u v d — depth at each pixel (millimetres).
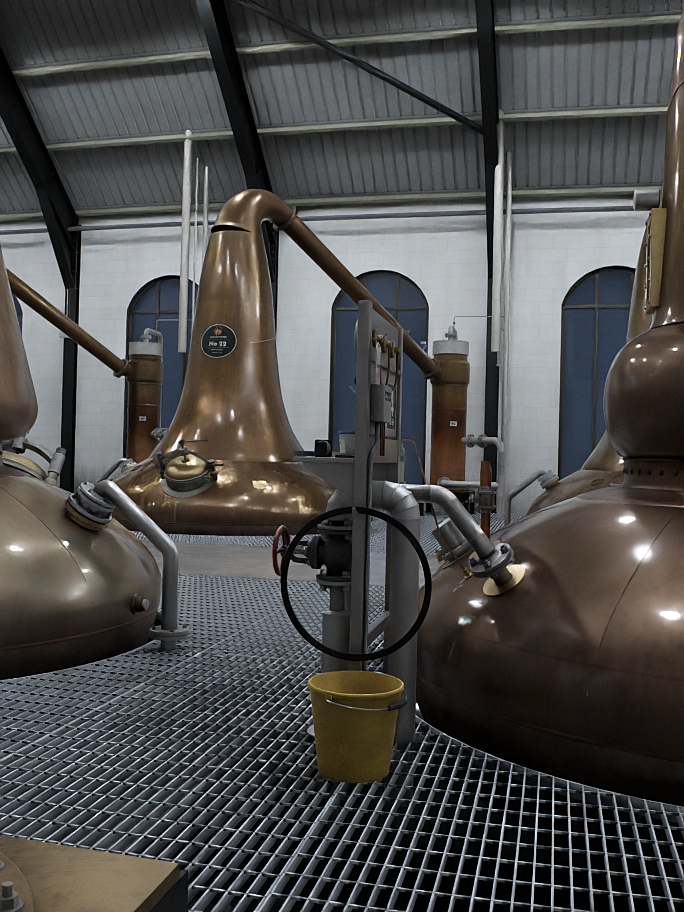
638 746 2479
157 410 15433
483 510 3463
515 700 2749
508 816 3043
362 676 2751
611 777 2551
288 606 2841
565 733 2623
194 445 10659
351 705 2489
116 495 4245
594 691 2562
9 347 4408
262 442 10773
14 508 4023
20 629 3587
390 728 2552
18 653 3601
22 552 3772
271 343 11310
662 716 2437
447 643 3082
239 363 10961
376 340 2928
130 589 4171
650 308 3631
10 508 4006
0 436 4388
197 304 11298
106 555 4157
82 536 4145
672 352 3267
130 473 10766
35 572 3732
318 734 2564
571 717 2601
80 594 3847
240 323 11019
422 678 3265
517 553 3242
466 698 2952
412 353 13618
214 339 10991
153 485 10226
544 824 2845
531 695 2701
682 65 3522
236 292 11048
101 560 4092
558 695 2632
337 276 12582
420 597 3569
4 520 3895
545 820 2825
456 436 14042
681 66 3528
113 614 4018
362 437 2826
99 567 4041
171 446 10835
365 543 2840
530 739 2727
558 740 2646
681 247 3448
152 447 15350
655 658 2514
